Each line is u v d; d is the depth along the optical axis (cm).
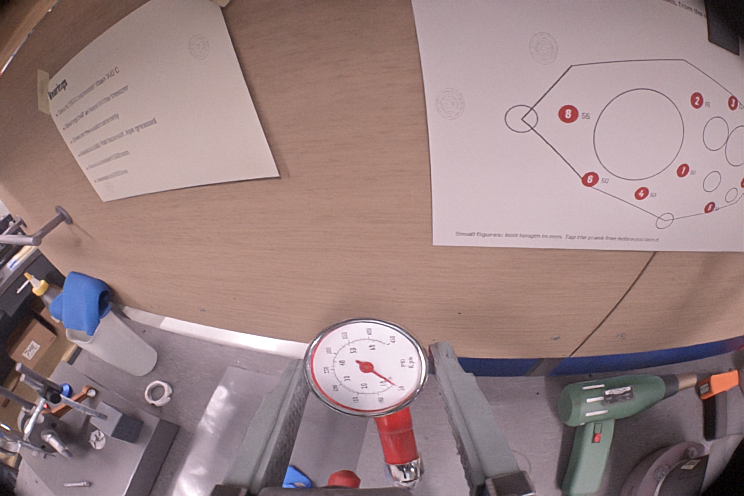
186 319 41.5
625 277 17.9
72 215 27.7
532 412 32.8
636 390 24.9
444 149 14.4
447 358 13.3
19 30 9.5
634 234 14.7
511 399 35.4
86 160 19.8
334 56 11.9
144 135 16.8
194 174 18.7
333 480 16.6
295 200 19.3
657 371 30.5
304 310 30.0
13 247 111.6
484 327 26.1
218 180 18.7
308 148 16.2
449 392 10.8
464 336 28.0
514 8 8.1
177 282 32.4
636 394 24.5
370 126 14.5
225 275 28.3
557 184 14.1
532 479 24.3
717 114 7.3
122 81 13.7
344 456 32.4
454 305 24.3
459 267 20.8
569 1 7.0
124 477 23.7
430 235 19.2
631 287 18.5
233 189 19.6
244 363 47.7
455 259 20.3
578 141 12.0
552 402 33.1
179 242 25.9
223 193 20.0
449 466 29.0
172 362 48.7
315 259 23.4
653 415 24.9
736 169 8.6
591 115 10.8
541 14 8.0
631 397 24.4
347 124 14.6
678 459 14.8
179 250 26.9
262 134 15.5
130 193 21.8
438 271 21.6
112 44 11.5
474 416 8.9
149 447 29.4
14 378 105.7
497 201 15.9
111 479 22.8
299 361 15.4
